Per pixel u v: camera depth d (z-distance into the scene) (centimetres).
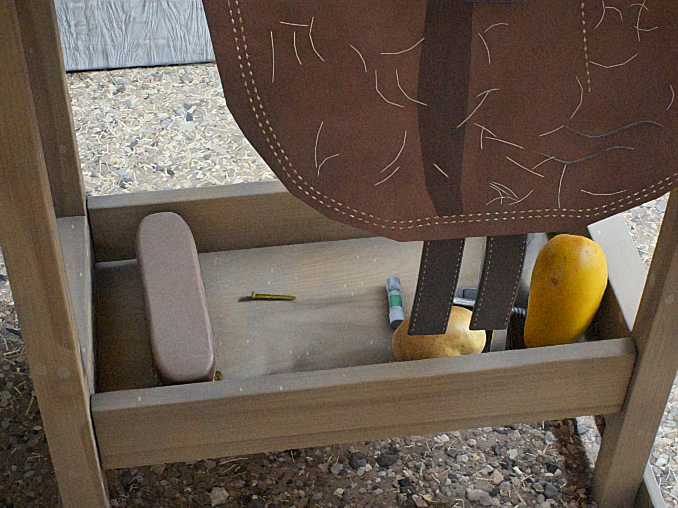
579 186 72.9
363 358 112.2
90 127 157.5
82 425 99.0
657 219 147.9
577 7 66.7
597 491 119.1
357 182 70.5
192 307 107.2
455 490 121.2
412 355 105.5
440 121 69.2
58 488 115.1
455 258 75.8
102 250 118.8
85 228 113.3
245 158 153.9
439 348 104.5
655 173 73.2
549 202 73.2
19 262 85.7
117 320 114.8
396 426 106.4
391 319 114.1
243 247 121.3
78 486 104.6
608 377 106.0
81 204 113.7
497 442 125.2
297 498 120.2
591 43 68.0
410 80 67.6
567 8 66.7
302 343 113.3
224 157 154.0
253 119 67.4
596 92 69.7
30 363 93.0
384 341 113.7
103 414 99.5
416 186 71.2
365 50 66.2
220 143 155.8
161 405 99.8
